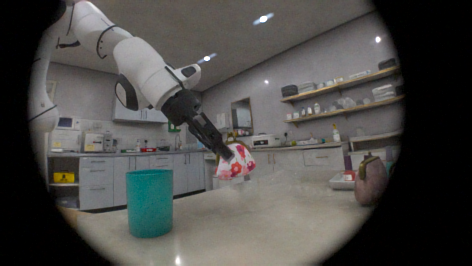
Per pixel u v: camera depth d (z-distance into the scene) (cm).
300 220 24.6
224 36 236.4
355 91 195.1
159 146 318.1
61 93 252.5
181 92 32.9
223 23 210.4
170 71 32.9
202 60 298.0
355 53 197.7
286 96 249.5
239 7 185.4
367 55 186.0
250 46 264.2
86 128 268.5
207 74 355.6
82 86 277.9
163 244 20.2
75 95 267.4
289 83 268.7
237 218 28.3
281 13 195.9
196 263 16.1
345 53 207.6
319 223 22.4
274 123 281.4
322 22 210.6
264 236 21.1
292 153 204.2
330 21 207.9
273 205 33.1
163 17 192.5
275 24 215.6
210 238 21.8
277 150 220.5
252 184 54.4
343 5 177.8
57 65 254.3
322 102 226.3
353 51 199.7
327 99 221.5
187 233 23.5
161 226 23.0
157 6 175.3
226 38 241.1
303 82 250.9
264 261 15.6
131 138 316.3
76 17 39.7
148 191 23.3
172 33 222.5
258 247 18.6
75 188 234.2
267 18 204.3
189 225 26.3
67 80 262.5
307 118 222.5
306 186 44.7
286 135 259.3
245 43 255.6
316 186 43.2
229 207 34.3
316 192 37.9
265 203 34.9
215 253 18.0
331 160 169.0
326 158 173.2
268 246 18.5
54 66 250.5
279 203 33.9
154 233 22.2
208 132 31.8
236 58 298.3
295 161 199.9
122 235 22.1
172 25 207.4
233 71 349.1
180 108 31.6
